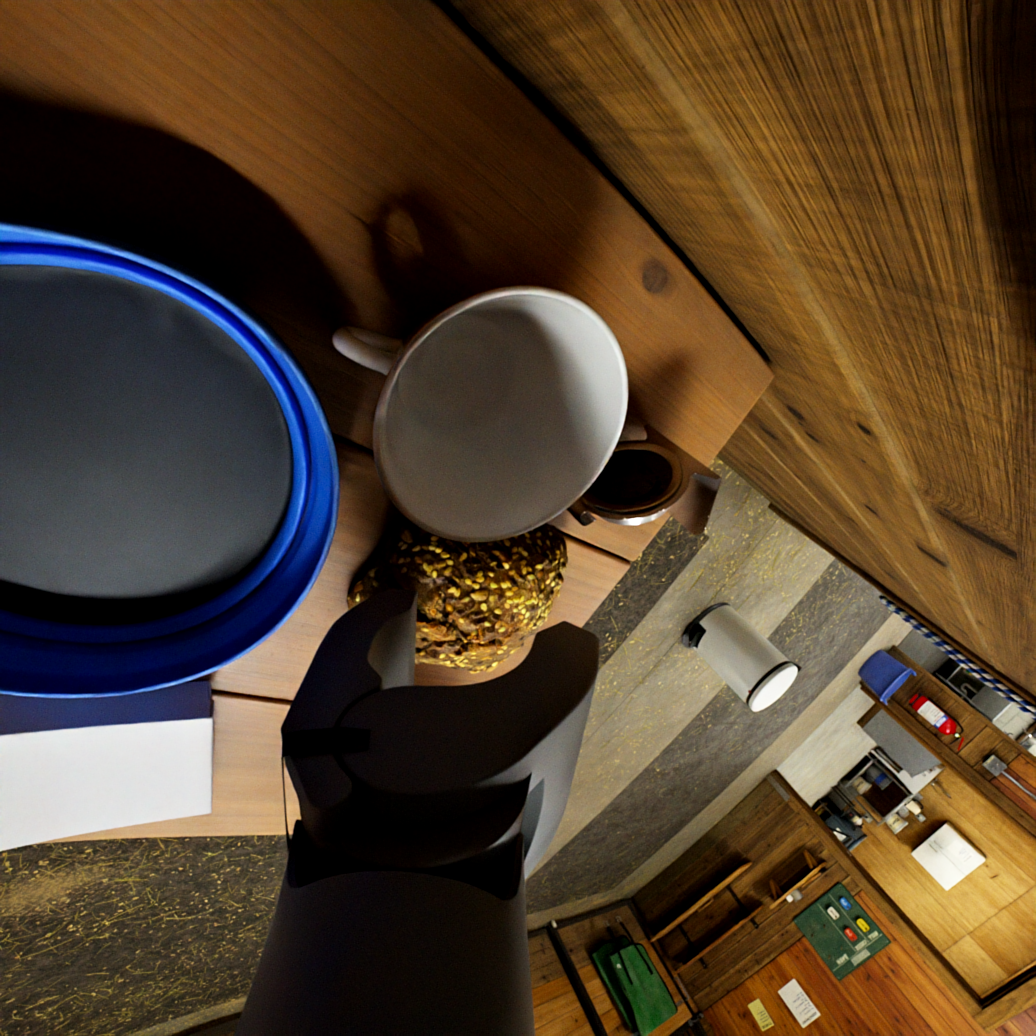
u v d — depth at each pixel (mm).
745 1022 4232
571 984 4085
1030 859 6313
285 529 223
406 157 176
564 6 129
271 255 174
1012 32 72
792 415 428
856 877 4047
